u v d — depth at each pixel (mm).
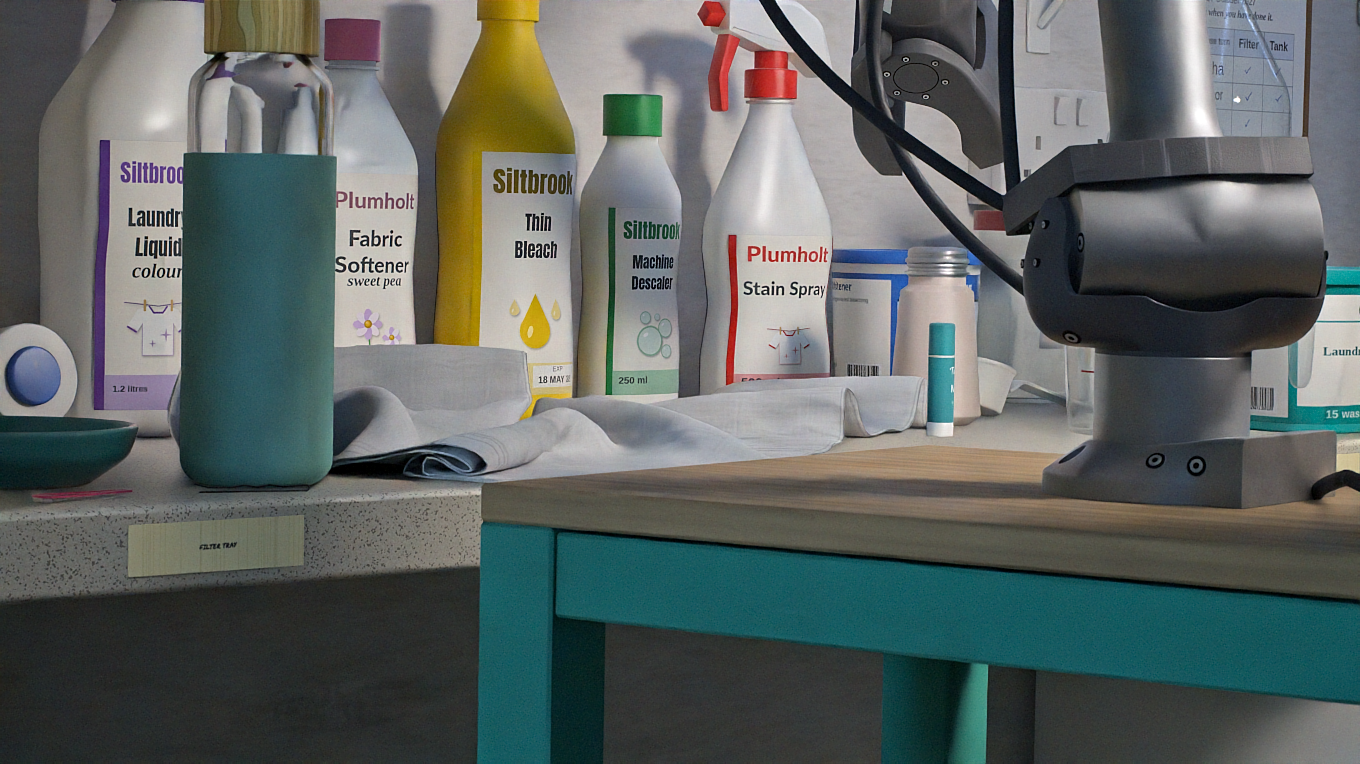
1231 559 1168
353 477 1550
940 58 1812
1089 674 1206
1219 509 1308
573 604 1346
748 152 2114
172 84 1789
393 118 1919
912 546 1246
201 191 1470
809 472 1461
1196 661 1179
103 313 1773
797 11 2127
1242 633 1168
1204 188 1347
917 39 1814
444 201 1970
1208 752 2305
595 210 2040
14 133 1848
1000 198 1397
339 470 1591
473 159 1952
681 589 1314
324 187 1481
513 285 1961
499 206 1954
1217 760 2299
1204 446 1325
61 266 1780
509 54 1967
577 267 2133
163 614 1931
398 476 1561
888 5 1797
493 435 1556
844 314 2203
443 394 1730
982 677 1633
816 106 2272
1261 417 2022
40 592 1354
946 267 2016
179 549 1399
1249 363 1363
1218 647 1174
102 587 1375
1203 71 1377
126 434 1467
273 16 1468
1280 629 1160
